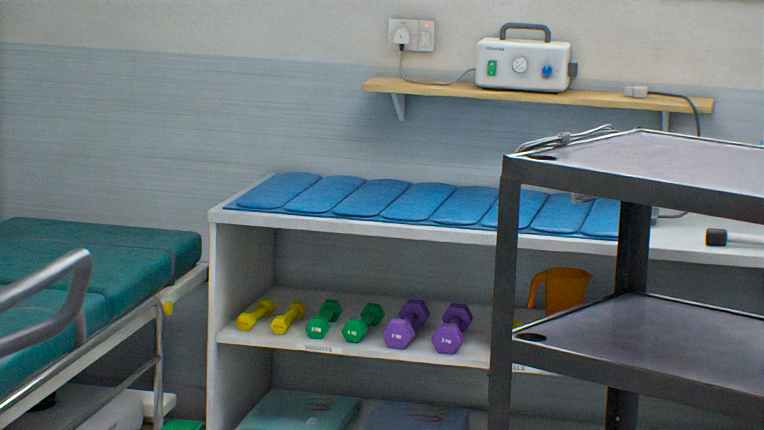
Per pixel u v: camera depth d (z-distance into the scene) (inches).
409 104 188.14
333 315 180.70
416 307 179.09
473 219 168.56
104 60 194.59
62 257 87.78
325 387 196.59
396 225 167.55
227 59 191.51
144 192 196.65
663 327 147.99
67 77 195.92
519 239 164.88
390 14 186.66
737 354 140.71
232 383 182.00
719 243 163.57
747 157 144.50
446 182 188.96
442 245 190.44
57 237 182.40
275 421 179.68
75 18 194.35
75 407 171.53
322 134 190.88
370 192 179.46
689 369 135.99
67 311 91.65
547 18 183.17
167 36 192.47
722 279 184.62
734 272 184.20
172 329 199.20
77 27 194.51
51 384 147.65
